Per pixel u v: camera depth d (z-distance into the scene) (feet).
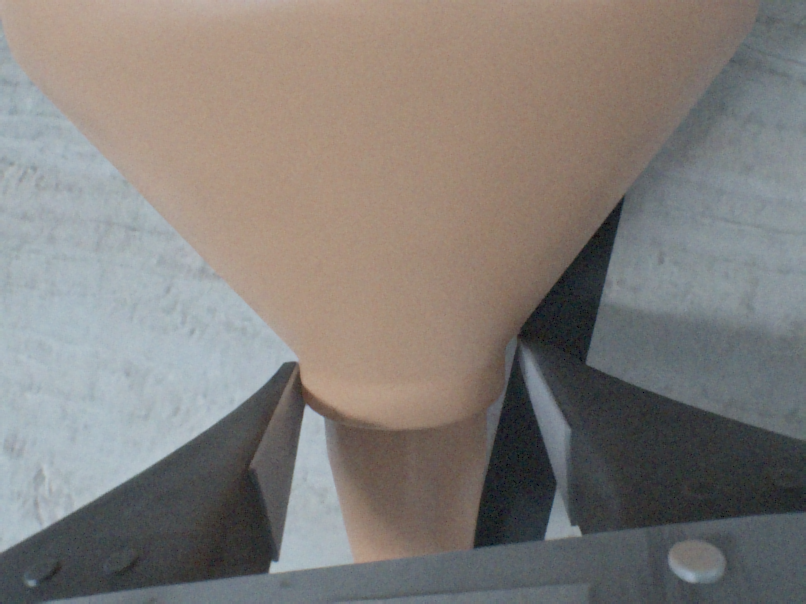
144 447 0.737
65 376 0.752
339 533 0.705
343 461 0.533
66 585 0.313
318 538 0.707
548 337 0.686
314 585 0.260
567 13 0.282
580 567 0.250
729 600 0.228
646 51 0.316
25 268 0.764
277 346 0.723
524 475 0.682
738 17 0.350
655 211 0.679
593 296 0.682
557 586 0.241
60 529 0.356
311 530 0.709
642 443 0.358
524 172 0.345
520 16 0.277
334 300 0.410
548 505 0.678
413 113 0.303
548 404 0.443
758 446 0.339
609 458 0.350
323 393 0.503
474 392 0.498
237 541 0.364
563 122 0.328
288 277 0.403
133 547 0.332
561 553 0.257
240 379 0.726
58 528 0.357
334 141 0.315
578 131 0.337
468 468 0.534
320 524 0.708
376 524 0.537
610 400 0.414
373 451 0.512
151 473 0.405
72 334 0.753
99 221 0.755
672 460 0.338
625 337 0.677
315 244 0.372
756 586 0.232
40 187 0.767
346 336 0.438
